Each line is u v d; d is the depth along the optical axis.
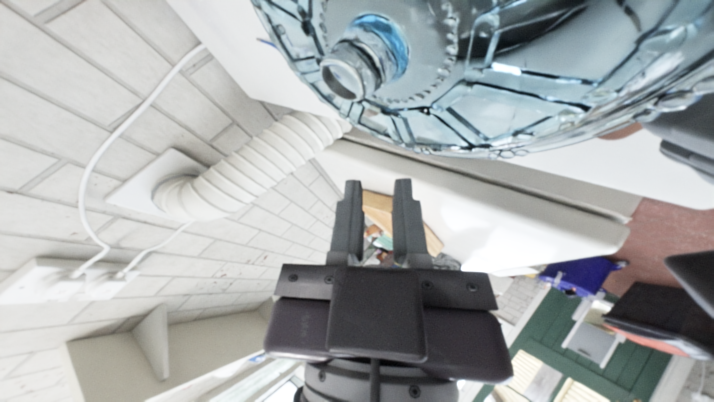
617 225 0.274
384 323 0.074
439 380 0.081
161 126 0.359
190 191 0.355
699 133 0.074
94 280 0.392
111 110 0.308
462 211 0.377
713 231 1.001
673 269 0.058
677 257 0.058
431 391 0.076
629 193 0.287
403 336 0.071
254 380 1.532
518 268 0.549
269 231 0.734
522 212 0.309
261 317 0.991
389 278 0.083
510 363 0.079
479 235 0.439
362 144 0.470
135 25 0.279
